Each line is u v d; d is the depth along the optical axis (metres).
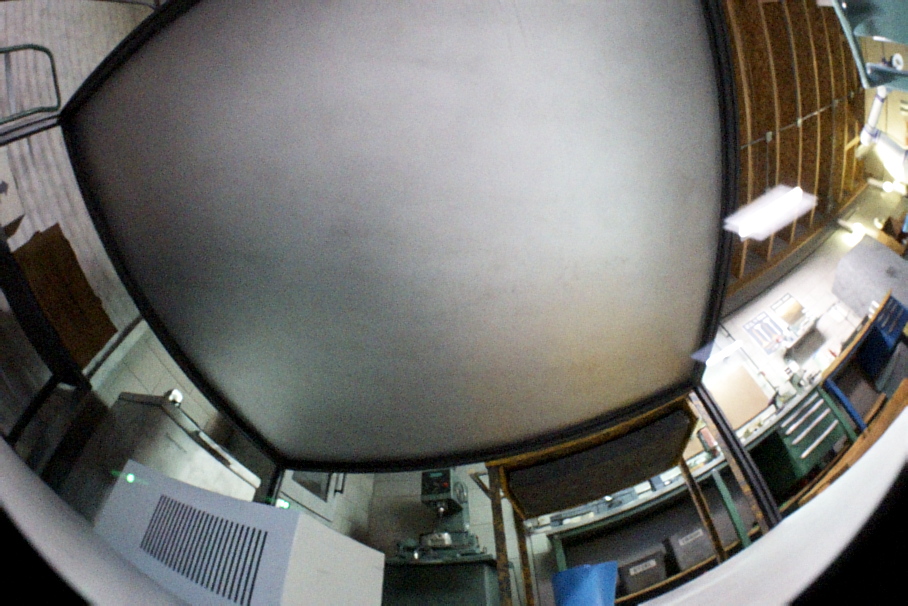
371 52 0.453
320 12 0.431
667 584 0.789
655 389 0.721
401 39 0.448
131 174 0.508
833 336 1.600
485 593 1.022
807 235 2.894
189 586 0.110
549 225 0.544
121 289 1.179
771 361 2.014
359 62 0.458
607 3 0.423
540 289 0.586
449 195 0.526
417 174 0.515
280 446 0.809
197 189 0.520
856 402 0.828
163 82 0.452
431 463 0.772
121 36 1.414
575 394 0.700
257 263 0.569
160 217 0.540
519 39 0.447
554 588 0.435
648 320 0.625
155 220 0.542
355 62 0.458
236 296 0.598
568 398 0.704
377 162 0.508
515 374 0.664
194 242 0.557
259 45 0.443
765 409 1.649
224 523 0.225
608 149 0.501
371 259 0.563
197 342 0.654
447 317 0.605
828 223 2.768
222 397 0.730
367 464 0.803
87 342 0.583
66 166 0.966
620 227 0.547
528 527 1.768
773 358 2.020
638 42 0.441
